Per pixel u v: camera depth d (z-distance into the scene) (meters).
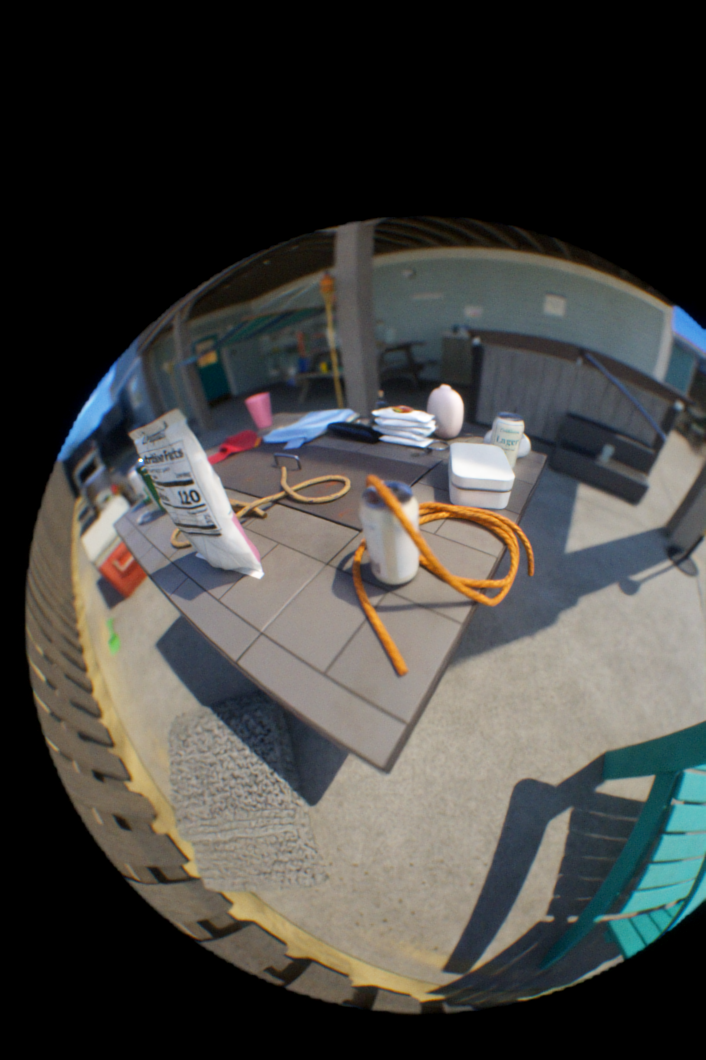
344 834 0.627
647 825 0.437
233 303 2.629
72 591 1.063
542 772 0.732
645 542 1.404
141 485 0.475
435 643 0.301
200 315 2.176
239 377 4.513
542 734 0.800
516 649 0.978
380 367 2.651
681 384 2.023
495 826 0.647
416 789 0.710
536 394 1.880
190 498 0.238
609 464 1.627
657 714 0.814
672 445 3.248
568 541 1.352
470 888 0.542
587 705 0.851
